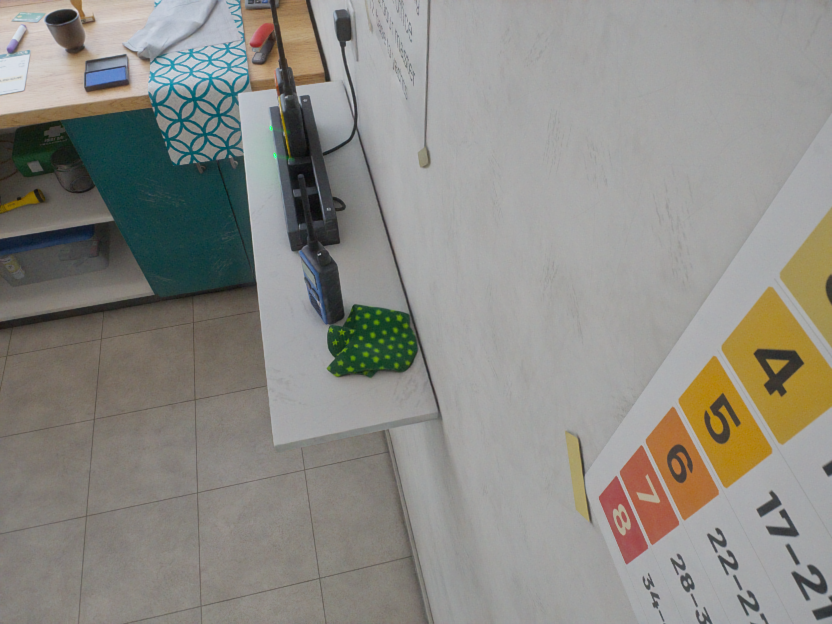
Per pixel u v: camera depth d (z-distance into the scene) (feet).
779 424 0.570
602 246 0.869
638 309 0.801
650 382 0.797
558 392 1.154
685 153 0.642
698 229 0.644
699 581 0.762
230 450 6.191
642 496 0.878
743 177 0.563
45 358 6.833
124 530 5.684
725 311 0.619
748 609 0.669
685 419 0.730
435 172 1.851
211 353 6.901
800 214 0.500
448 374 2.261
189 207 6.023
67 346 6.935
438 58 1.568
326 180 3.178
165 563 5.510
